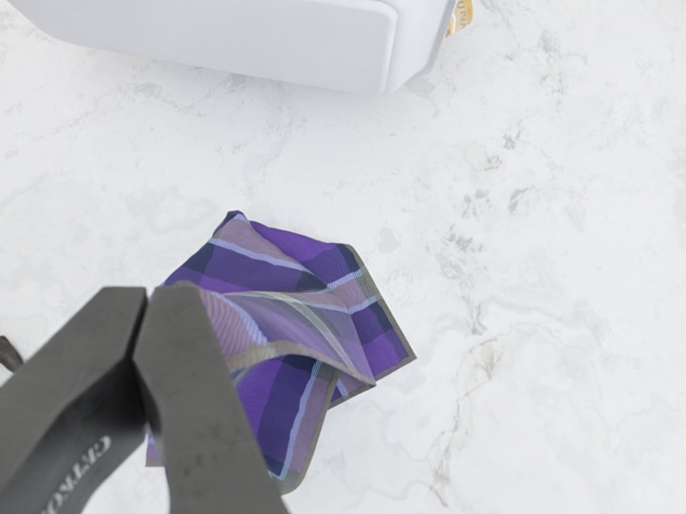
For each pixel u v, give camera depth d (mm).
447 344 371
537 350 372
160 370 105
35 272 378
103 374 103
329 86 331
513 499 351
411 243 386
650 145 405
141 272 379
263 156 399
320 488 350
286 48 290
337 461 354
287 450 348
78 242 383
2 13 420
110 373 105
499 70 417
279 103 408
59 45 415
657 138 407
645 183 399
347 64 296
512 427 360
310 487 351
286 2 244
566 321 376
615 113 410
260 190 393
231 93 409
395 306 376
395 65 291
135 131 401
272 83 411
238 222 363
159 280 378
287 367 363
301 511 347
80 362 105
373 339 370
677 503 352
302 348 157
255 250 365
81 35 323
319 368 361
